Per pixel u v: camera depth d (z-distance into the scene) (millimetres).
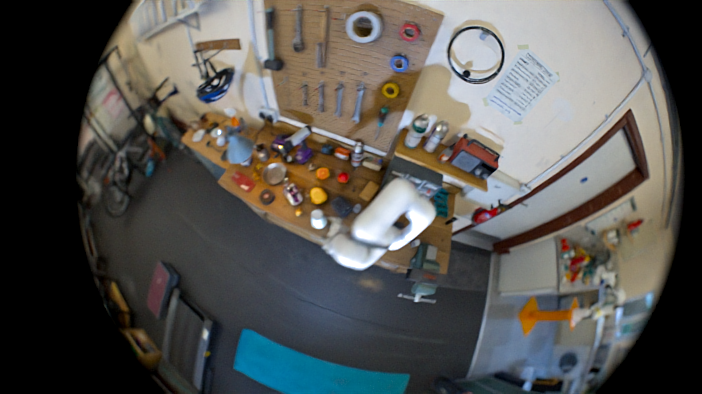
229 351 737
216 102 1071
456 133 794
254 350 854
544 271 1166
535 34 315
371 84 690
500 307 1554
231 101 1022
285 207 863
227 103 1052
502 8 304
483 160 704
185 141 900
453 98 656
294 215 855
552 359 937
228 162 940
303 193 929
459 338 1313
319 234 839
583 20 157
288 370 843
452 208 1095
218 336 780
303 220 854
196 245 1173
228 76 692
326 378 890
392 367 1073
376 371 1028
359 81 691
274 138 1066
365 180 1060
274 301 1206
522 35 343
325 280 1446
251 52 653
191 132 955
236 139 524
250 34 559
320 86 734
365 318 1329
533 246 1468
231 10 423
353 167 1088
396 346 1213
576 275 926
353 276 1526
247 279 1228
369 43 540
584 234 1031
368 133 936
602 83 260
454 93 636
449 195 1142
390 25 465
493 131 707
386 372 1033
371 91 719
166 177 1338
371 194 989
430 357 1170
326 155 1089
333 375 926
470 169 768
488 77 485
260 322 1048
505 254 1868
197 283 980
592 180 694
